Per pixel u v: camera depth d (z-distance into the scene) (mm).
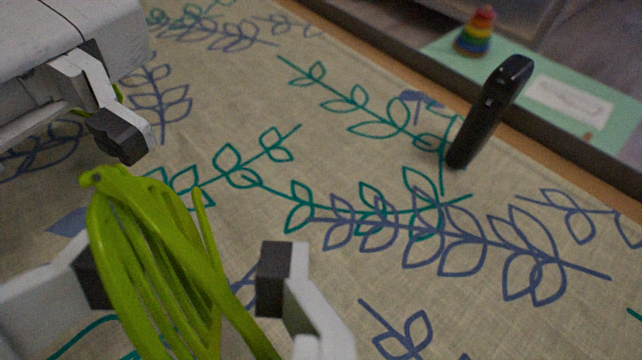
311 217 217
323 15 394
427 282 193
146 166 236
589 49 1998
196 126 264
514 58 192
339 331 71
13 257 189
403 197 231
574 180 252
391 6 2217
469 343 174
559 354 173
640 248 216
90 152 241
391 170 246
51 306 79
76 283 83
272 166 242
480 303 187
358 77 319
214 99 286
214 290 87
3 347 67
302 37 360
